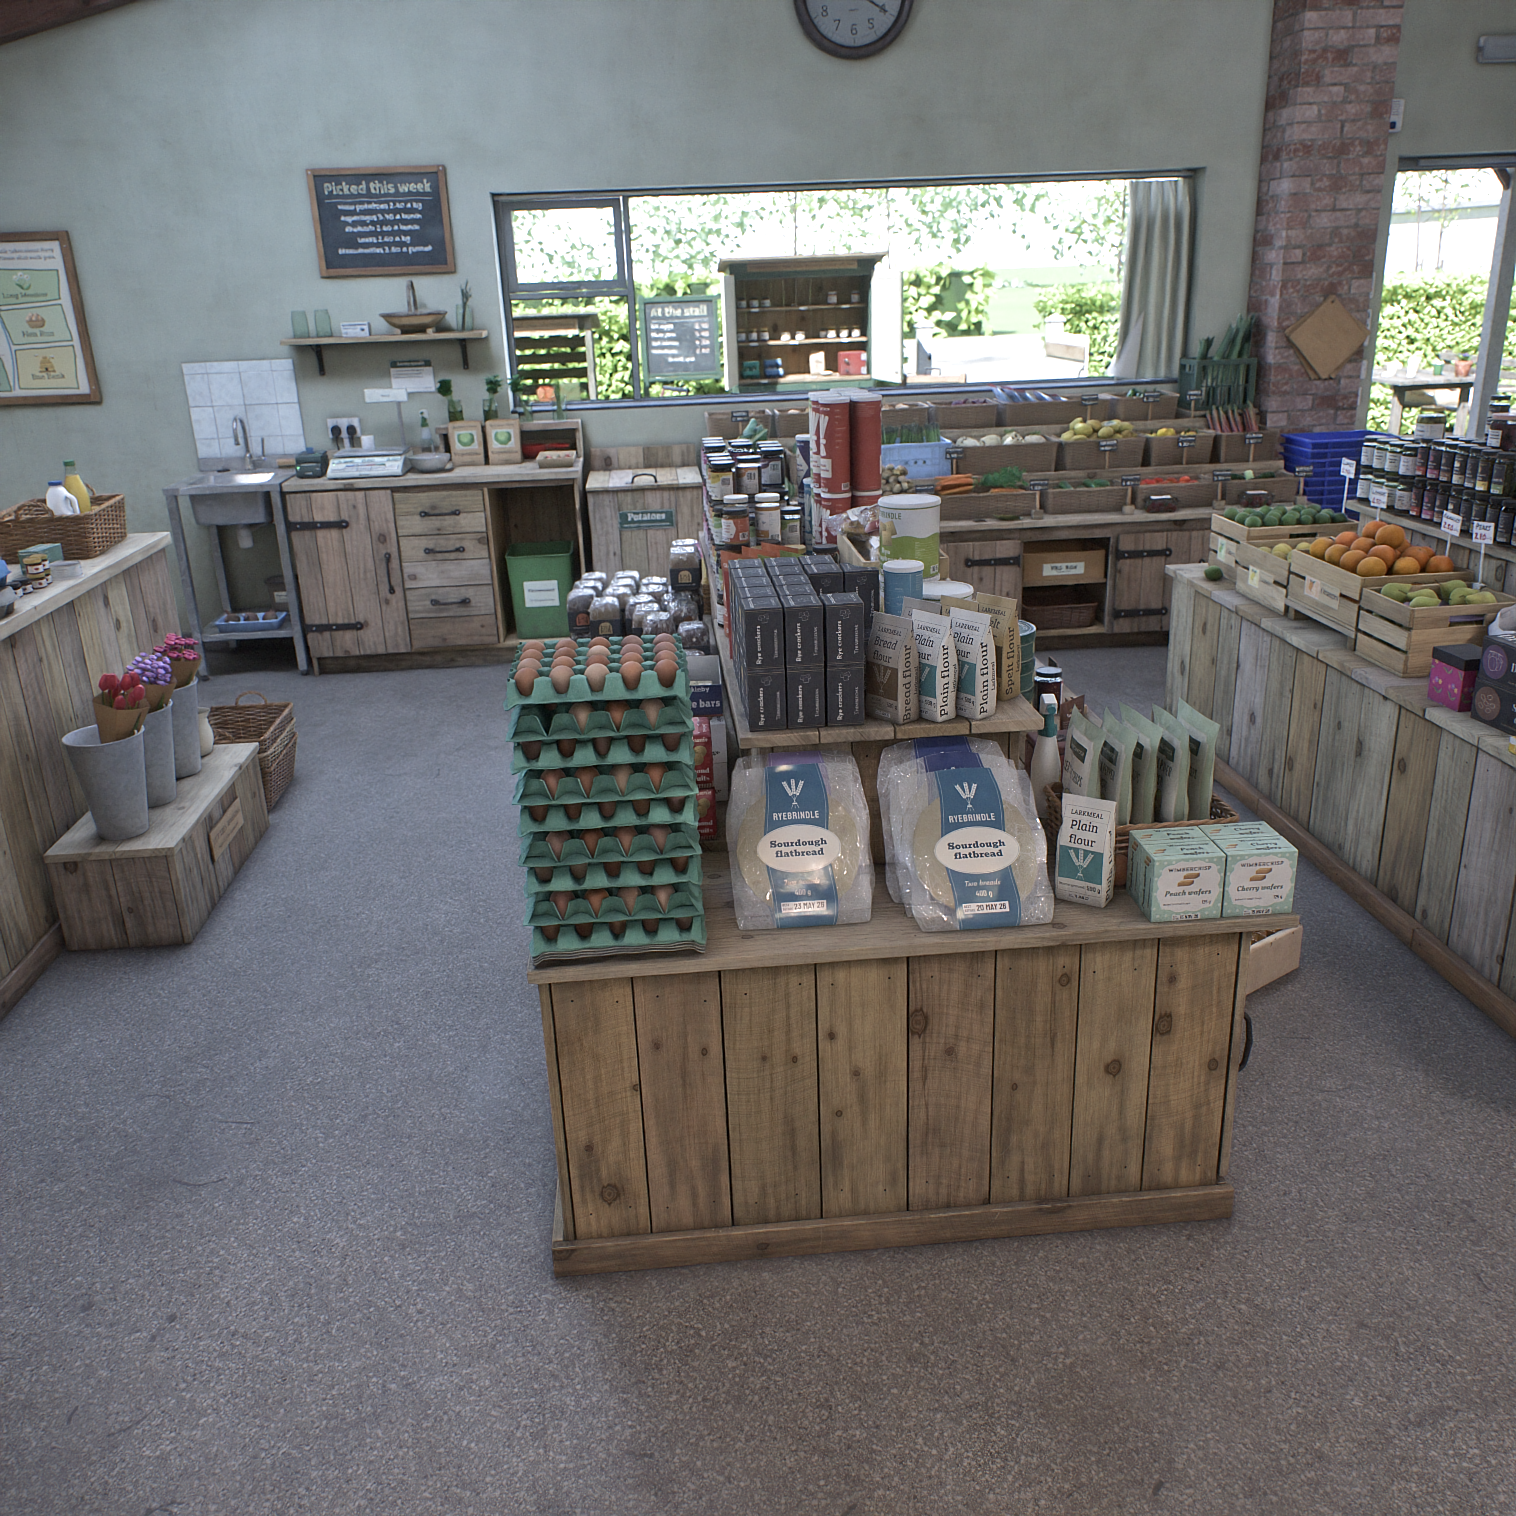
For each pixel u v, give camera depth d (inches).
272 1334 92.28
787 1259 97.32
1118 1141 97.59
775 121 244.29
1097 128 249.32
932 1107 95.25
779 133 245.02
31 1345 92.21
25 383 247.93
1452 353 455.07
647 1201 95.93
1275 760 167.28
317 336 250.12
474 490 238.29
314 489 235.85
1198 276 259.98
